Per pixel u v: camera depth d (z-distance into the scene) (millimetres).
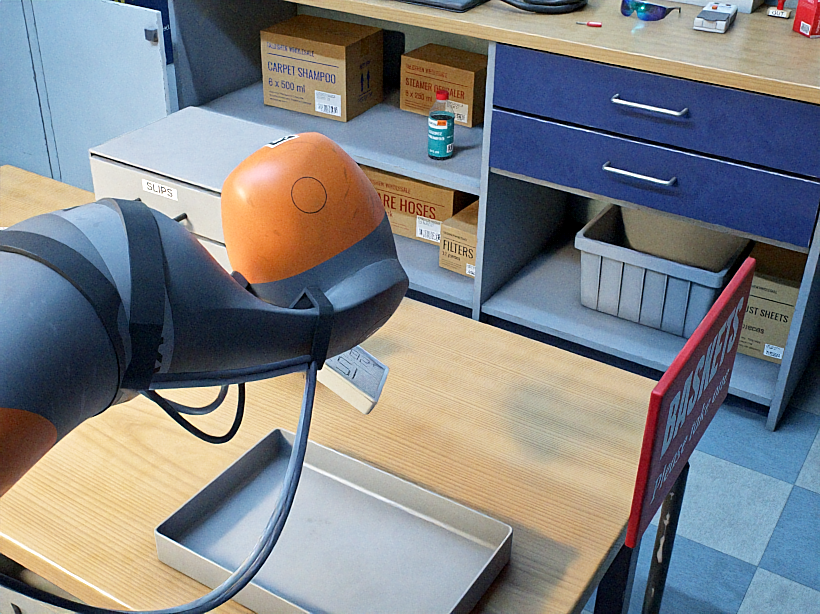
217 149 1368
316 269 764
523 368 1323
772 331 2557
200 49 3074
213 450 1169
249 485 1113
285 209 752
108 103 3023
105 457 1155
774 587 2048
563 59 2342
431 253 3063
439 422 1222
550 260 3039
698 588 2042
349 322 763
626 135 2365
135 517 1073
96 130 3106
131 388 655
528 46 2364
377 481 1093
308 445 1129
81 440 1180
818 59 2219
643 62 2233
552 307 2807
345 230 768
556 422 1226
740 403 2554
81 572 1005
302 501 1093
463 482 1130
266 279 774
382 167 2800
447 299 2867
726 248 2786
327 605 970
